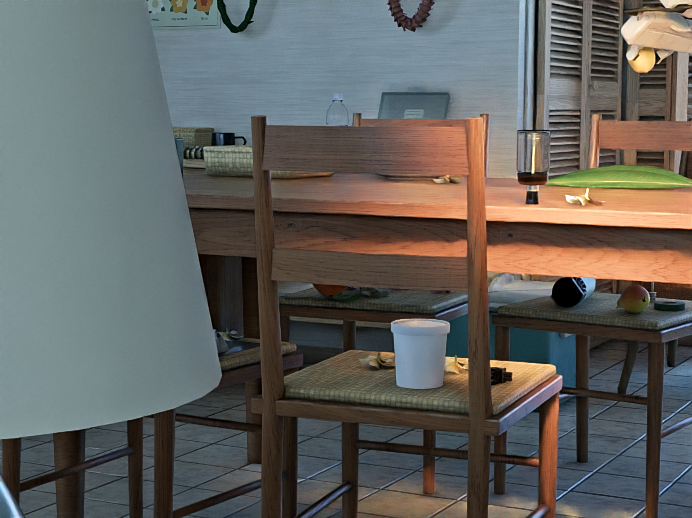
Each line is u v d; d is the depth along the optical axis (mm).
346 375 2484
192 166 4699
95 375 516
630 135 3619
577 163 5151
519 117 4730
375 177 3403
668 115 5095
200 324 580
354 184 3086
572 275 2444
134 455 3035
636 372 5001
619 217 2331
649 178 2999
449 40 4799
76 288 514
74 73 525
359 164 2210
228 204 2675
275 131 2278
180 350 556
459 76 4794
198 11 5243
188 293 572
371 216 2610
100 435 3998
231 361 2639
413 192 2806
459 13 4774
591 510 3279
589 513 3254
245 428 2887
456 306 3504
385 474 3590
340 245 2645
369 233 2615
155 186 557
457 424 2254
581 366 3682
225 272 3671
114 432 4037
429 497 3381
